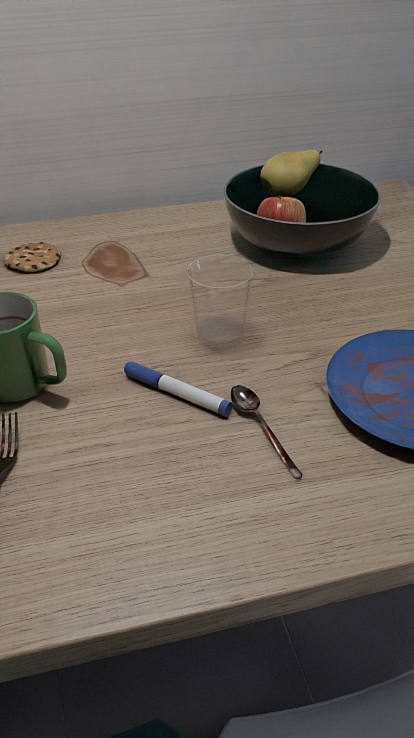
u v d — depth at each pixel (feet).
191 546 1.788
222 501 1.913
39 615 1.627
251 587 1.683
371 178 3.956
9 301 2.286
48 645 1.564
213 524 1.847
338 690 3.866
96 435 2.144
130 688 3.894
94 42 3.116
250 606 1.667
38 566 1.742
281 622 4.226
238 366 2.428
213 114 3.476
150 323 2.665
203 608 1.637
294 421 2.184
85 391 2.325
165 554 1.768
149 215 3.494
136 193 3.646
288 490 1.943
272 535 1.813
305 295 2.822
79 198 3.582
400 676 2.513
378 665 3.984
